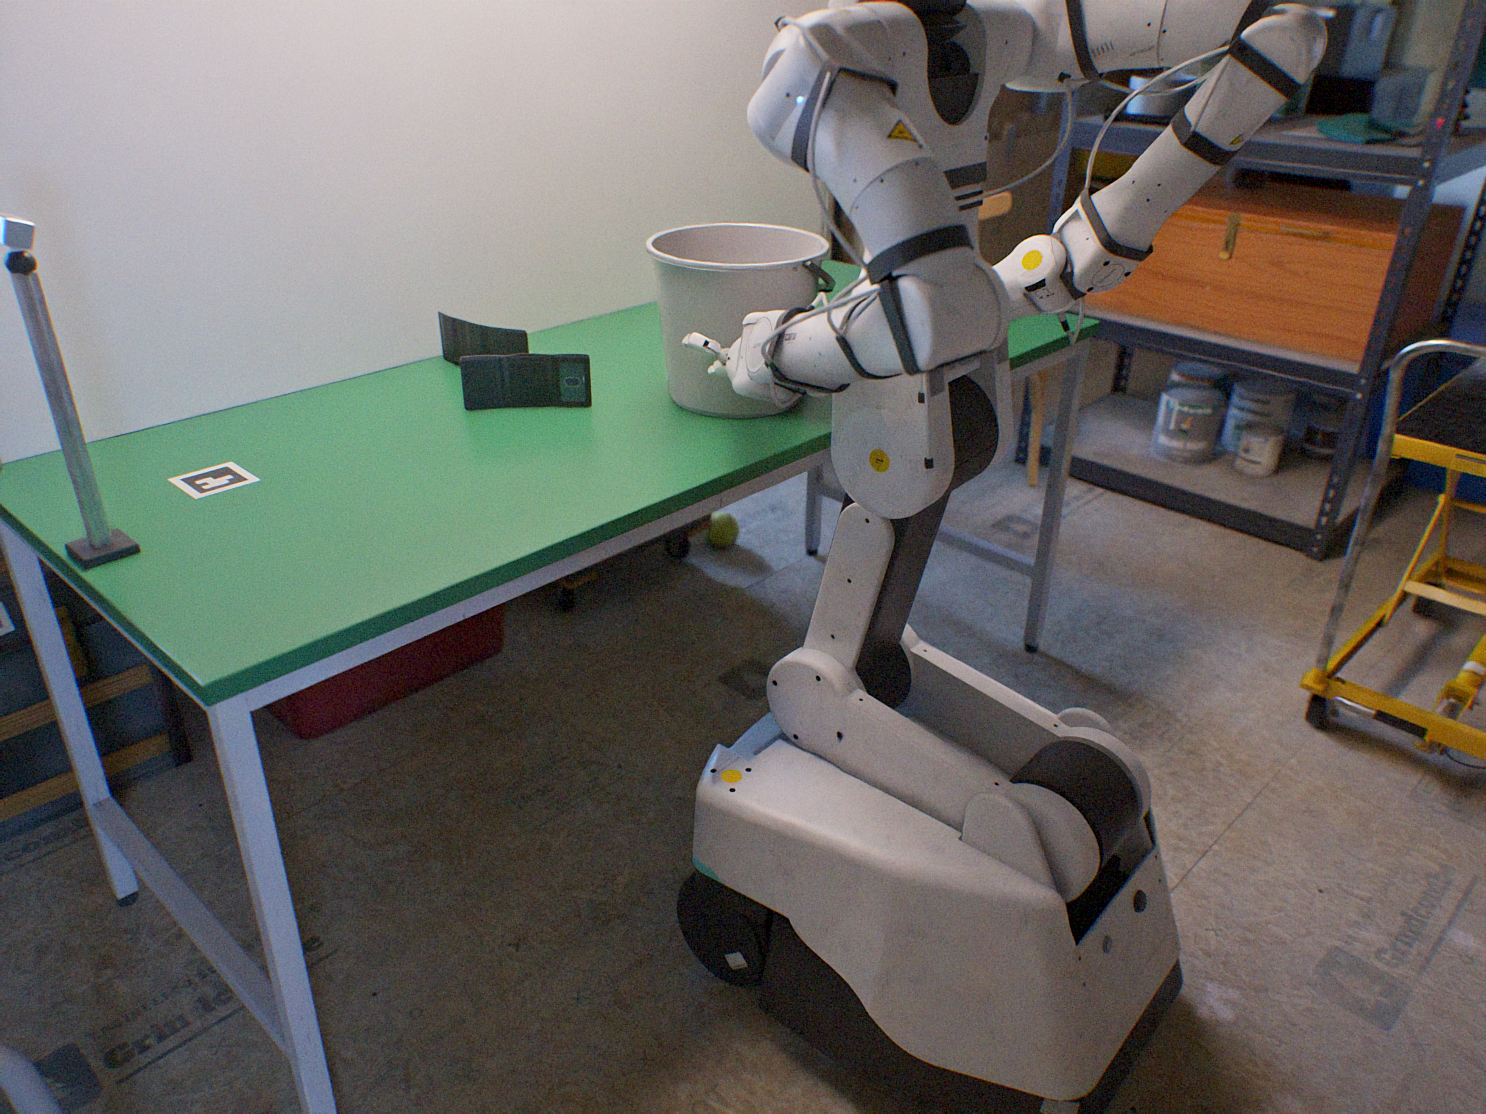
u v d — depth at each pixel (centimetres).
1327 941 185.9
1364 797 217.4
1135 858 162.1
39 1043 166.5
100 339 161.5
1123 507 328.4
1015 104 465.5
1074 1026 144.7
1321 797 217.1
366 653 125.9
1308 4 633.5
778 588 284.5
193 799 212.7
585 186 212.3
